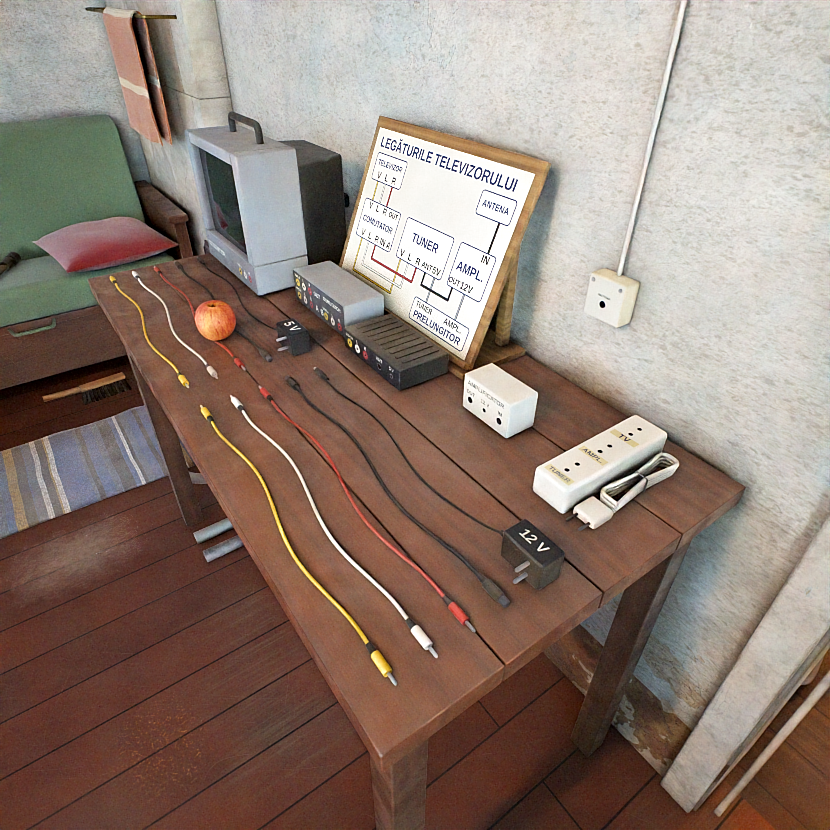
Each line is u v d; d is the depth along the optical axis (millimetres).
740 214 660
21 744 1185
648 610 875
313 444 807
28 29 2096
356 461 779
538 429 840
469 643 563
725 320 717
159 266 1315
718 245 692
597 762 1170
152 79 1780
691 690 996
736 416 749
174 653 1351
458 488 739
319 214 1196
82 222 2173
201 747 1185
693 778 1047
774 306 663
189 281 1250
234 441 810
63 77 2221
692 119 668
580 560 647
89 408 2132
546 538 618
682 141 686
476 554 652
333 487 738
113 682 1293
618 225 797
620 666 980
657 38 669
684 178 699
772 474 736
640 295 806
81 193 2270
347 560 643
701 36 630
